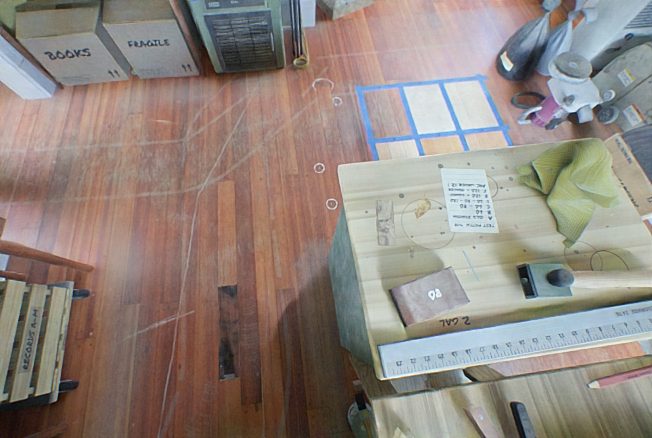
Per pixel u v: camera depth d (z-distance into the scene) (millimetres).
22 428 1089
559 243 549
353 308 753
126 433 1087
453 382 908
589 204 542
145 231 1390
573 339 474
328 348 1204
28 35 1448
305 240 1382
